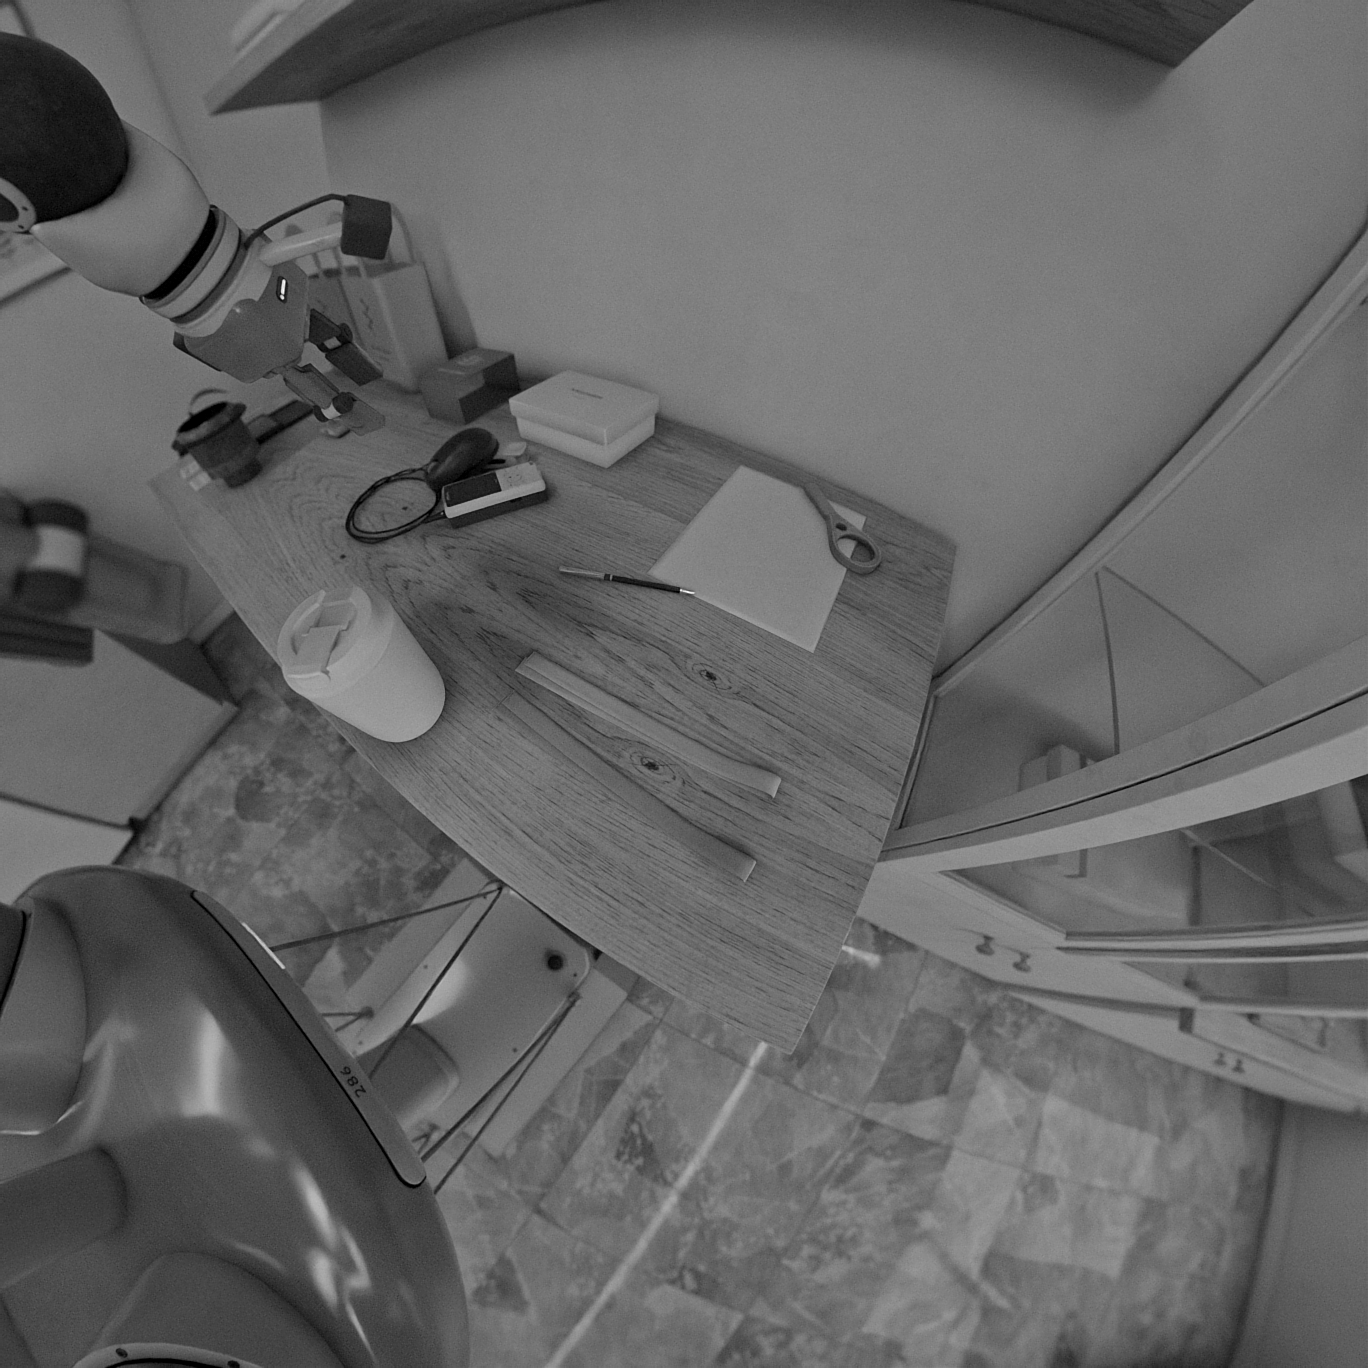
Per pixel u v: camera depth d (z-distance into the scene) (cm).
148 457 83.1
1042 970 57.5
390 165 41.0
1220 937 23.3
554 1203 57.8
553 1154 64.6
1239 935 21.5
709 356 49.8
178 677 86.9
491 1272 45.9
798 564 44.7
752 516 48.4
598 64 24.8
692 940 25.5
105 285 7.6
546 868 27.2
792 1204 60.2
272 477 48.7
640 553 43.7
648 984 89.0
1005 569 49.5
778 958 25.1
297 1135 11.7
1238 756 14.4
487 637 36.8
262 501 45.7
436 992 66.8
